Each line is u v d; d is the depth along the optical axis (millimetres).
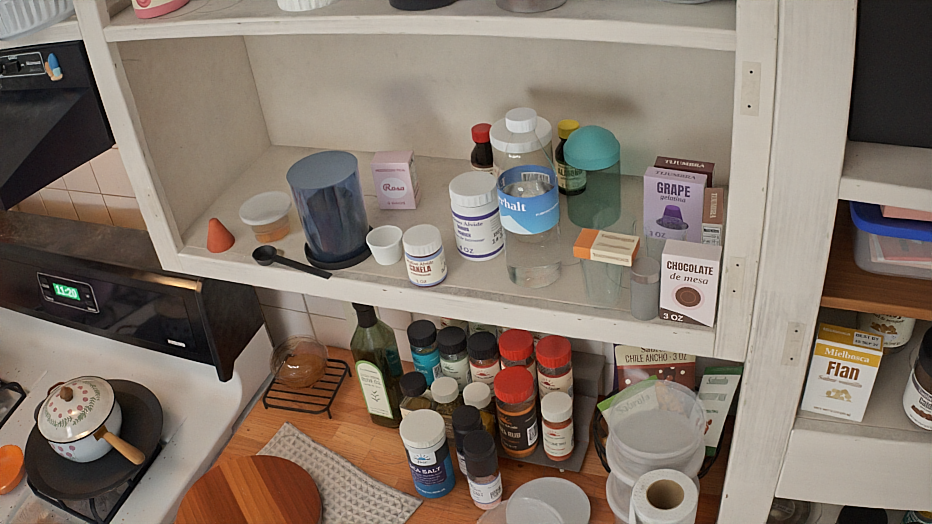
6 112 948
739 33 616
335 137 1210
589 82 1009
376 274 961
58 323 1472
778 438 719
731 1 674
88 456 1228
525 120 796
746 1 597
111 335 1411
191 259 1044
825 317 820
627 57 969
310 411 1348
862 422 698
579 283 903
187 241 1070
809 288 611
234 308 1337
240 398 1386
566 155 941
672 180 895
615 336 859
